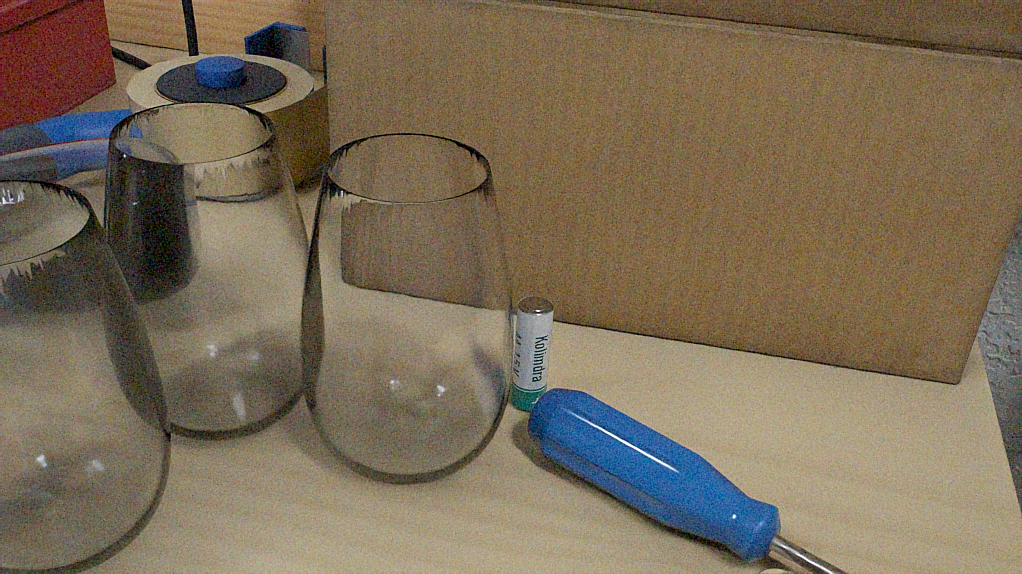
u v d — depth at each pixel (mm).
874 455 413
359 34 427
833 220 428
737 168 424
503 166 446
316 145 592
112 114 557
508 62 421
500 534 363
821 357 464
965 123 396
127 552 346
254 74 588
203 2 751
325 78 638
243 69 572
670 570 353
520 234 462
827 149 412
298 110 565
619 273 462
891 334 450
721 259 448
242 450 394
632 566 354
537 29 411
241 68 569
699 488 354
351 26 426
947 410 442
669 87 412
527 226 459
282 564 346
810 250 437
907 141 404
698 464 360
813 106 405
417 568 347
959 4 370
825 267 440
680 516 356
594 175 439
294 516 365
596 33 407
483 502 377
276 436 402
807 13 385
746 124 414
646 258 455
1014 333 740
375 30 425
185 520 360
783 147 416
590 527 369
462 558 353
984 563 365
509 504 377
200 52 774
